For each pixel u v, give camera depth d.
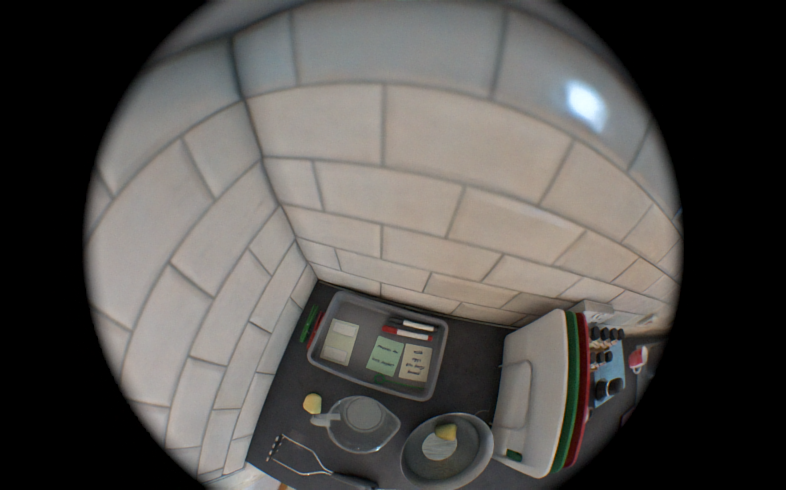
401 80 0.143
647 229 0.115
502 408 0.315
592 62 0.050
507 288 0.341
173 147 0.112
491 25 0.075
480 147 0.170
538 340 0.310
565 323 0.252
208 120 0.142
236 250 0.249
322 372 0.416
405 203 0.258
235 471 0.162
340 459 0.275
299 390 0.381
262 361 0.340
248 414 0.272
